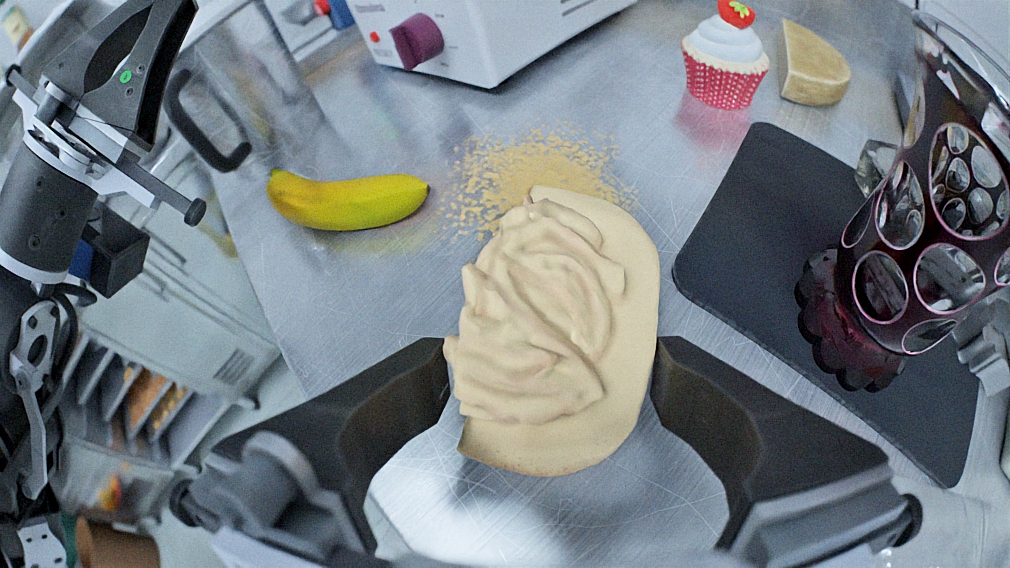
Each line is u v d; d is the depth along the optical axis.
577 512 0.121
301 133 0.313
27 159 0.060
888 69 0.188
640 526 0.111
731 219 0.163
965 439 0.055
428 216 0.222
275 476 0.053
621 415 0.110
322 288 0.214
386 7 0.264
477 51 0.238
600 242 0.141
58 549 0.071
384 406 0.101
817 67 0.179
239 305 0.915
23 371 0.063
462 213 0.216
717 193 0.173
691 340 0.144
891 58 0.176
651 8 0.327
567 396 0.101
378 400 0.098
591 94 0.251
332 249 0.230
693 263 0.157
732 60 0.177
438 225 0.215
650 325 0.122
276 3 0.961
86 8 0.428
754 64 0.174
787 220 0.153
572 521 0.119
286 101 0.284
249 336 0.990
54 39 0.376
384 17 0.279
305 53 0.444
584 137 0.226
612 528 0.114
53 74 0.066
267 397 1.217
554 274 0.126
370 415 0.095
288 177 0.243
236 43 0.215
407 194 0.207
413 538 0.128
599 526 0.116
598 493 0.123
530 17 0.239
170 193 0.116
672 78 0.243
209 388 0.947
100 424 0.734
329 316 0.201
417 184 0.211
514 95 0.272
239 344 0.973
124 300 0.625
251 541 0.051
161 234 0.648
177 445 1.000
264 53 0.243
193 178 0.653
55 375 0.111
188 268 0.743
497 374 0.103
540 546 0.117
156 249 0.652
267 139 0.288
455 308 0.183
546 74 0.280
